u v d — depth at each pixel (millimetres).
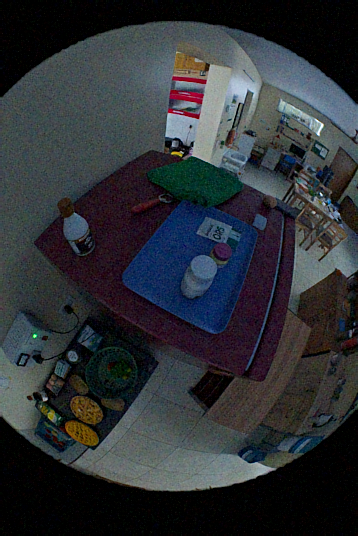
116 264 361
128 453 835
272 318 334
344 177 3033
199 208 470
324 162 3214
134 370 825
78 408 600
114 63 227
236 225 451
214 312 326
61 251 360
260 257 413
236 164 2428
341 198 3565
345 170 2836
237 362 277
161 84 473
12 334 364
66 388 687
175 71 1105
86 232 320
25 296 445
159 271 361
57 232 387
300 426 519
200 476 527
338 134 2104
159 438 1057
